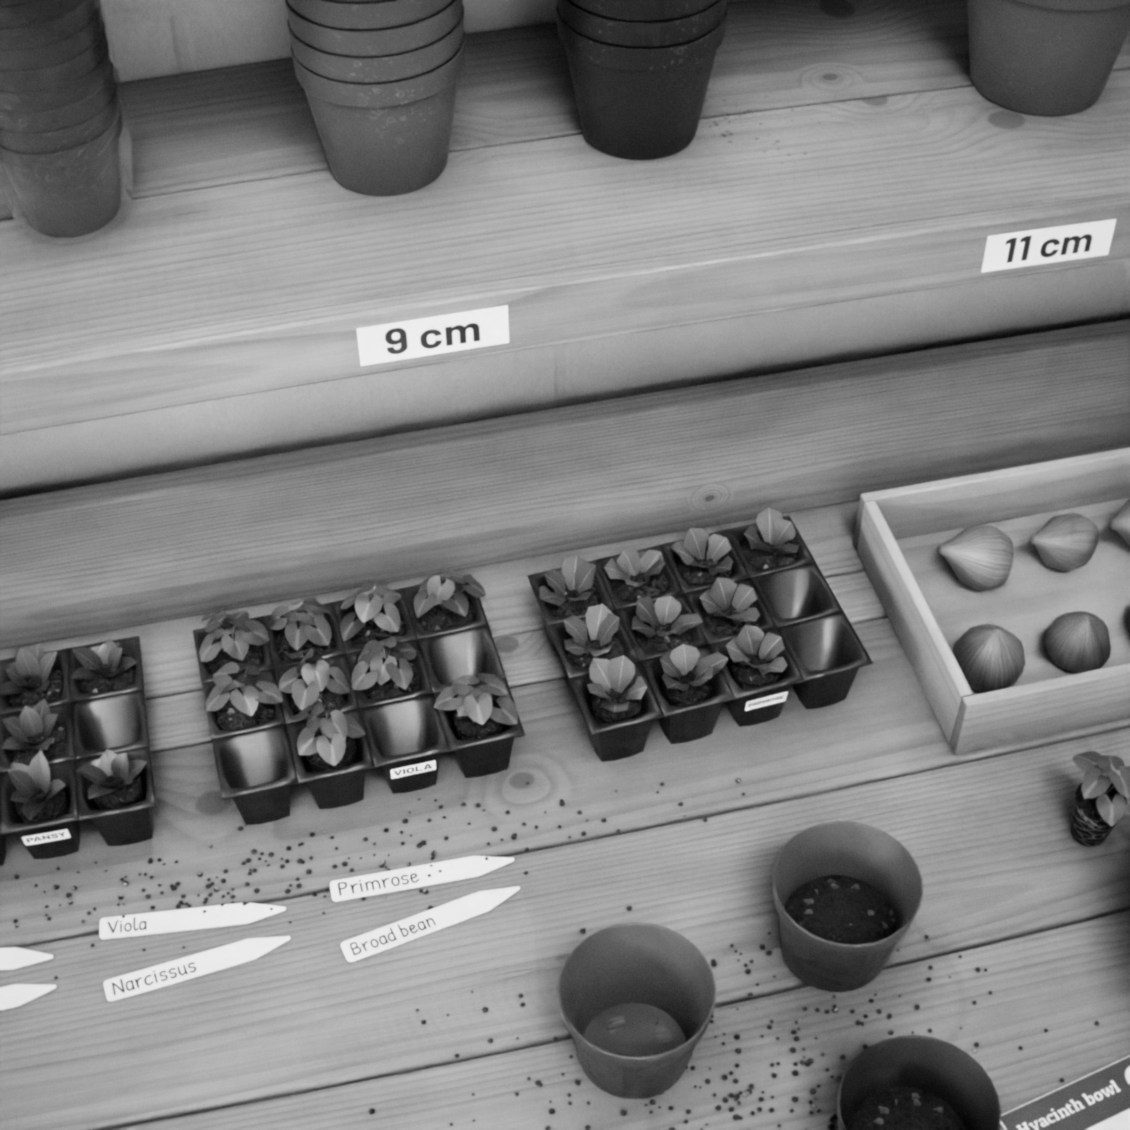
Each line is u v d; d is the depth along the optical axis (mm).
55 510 1197
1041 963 1088
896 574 1257
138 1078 1039
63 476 1230
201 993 1081
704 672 1190
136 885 1137
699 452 1299
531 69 1021
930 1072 984
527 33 1050
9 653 1277
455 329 874
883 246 899
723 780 1192
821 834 1079
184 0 997
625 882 1136
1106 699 1199
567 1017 983
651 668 1200
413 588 1253
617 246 898
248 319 853
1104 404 1363
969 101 995
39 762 1129
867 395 1296
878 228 901
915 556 1326
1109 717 1216
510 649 1276
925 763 1200
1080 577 1309
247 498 1229
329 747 1126
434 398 1259
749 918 1116
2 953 1098
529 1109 1025
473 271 884
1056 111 979
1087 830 1132
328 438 1263
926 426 1334
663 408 1261
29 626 1268
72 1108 1025
